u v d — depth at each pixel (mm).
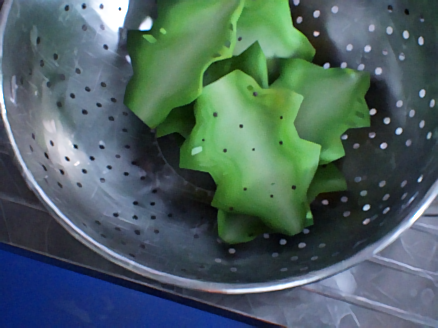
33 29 547
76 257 584
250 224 551
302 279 477
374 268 587
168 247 544
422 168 531
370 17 583
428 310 580
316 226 554
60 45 568
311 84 570
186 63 566
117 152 575
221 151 550
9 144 495
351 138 579
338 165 575
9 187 597
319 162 537
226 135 550
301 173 539
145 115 574
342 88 571
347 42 591
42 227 589
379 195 549
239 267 537
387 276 586
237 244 553
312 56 581
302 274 510
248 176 548
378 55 582
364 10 585
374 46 583
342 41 593
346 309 579
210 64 572
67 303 880
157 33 578
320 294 581
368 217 541
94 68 582
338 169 574
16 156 493
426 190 501
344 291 582
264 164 547
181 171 581
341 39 593
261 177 547
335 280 584
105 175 563
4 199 593
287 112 535
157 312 879
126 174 601
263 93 542
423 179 519
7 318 874
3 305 878
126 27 592
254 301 579
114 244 523
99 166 564
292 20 602
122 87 590
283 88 567
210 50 560
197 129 547
